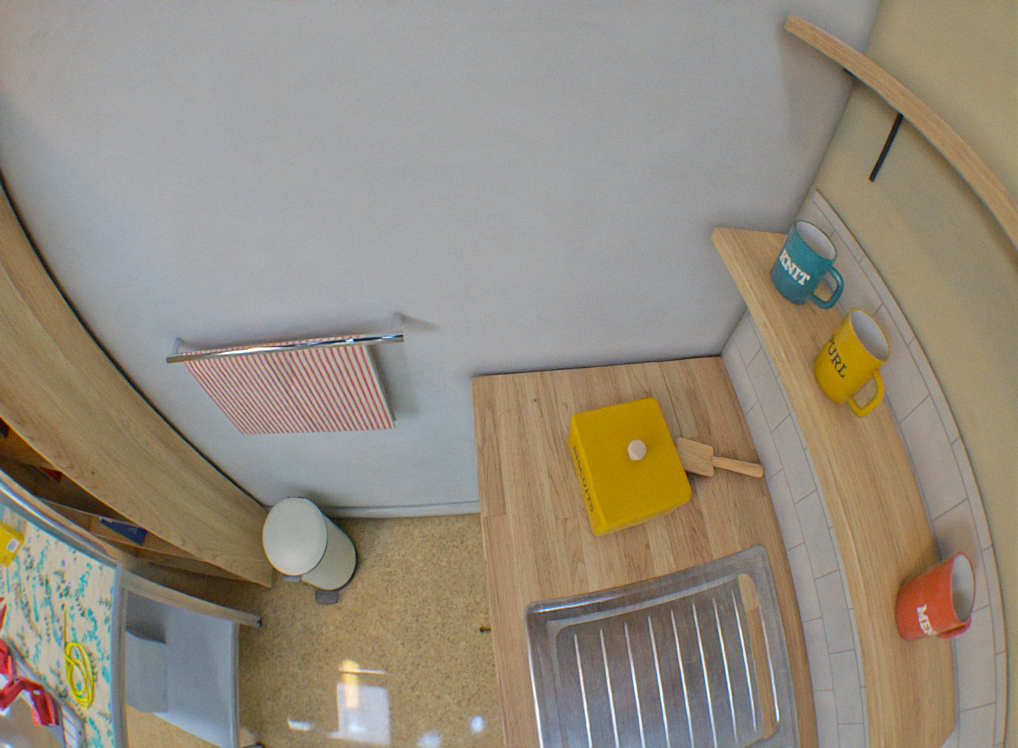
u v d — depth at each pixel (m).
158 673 0.771
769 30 0.362
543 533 0.682
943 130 0.172
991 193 0.136
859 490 0.359
